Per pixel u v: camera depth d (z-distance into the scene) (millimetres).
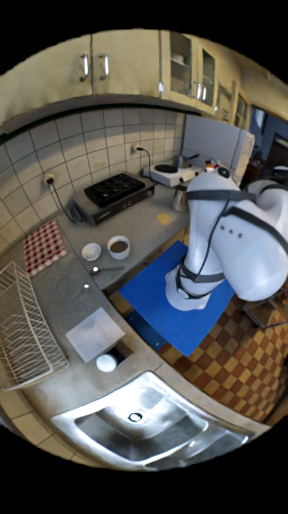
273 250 108
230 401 546
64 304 446
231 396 588
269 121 2203
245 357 846
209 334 1081
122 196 657
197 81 281
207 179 200
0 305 402
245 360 824
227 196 154
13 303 409
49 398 207
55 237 626
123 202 671
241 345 946
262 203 185
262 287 113
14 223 551
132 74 192
